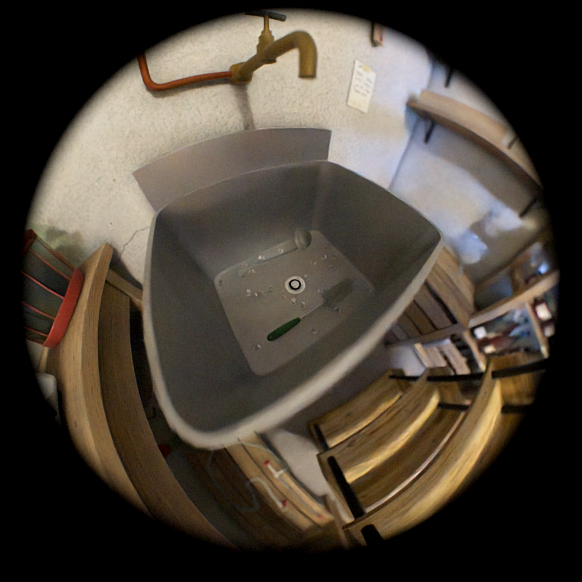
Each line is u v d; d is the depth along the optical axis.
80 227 0.122
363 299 0.444
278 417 0.080
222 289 0.452
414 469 0.168
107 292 0.190
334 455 0.317
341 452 0.321
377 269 0.425
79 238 0.131
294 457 0.521
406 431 0.329
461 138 0.231
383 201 0.303
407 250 0.307
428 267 0.155
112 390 0.108
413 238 0.279
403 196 0.733
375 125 0.348
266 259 0.500
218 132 0.208
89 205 0.119
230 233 0.395
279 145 0.279
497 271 0.333
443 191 0.487
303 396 0.088
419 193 0.626
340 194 0.409
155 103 0.087
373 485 0.195
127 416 0.104
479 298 0.489
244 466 0.358
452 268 0.476
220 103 0.156
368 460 0.287
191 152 0.192
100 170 0.099
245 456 0.389
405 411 0.378
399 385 0.676
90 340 0.096
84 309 0.102
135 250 0.275
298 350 0.364
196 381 0.128
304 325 0.399
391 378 0.685
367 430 0.360
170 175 0.200
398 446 0.298
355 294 0.453
